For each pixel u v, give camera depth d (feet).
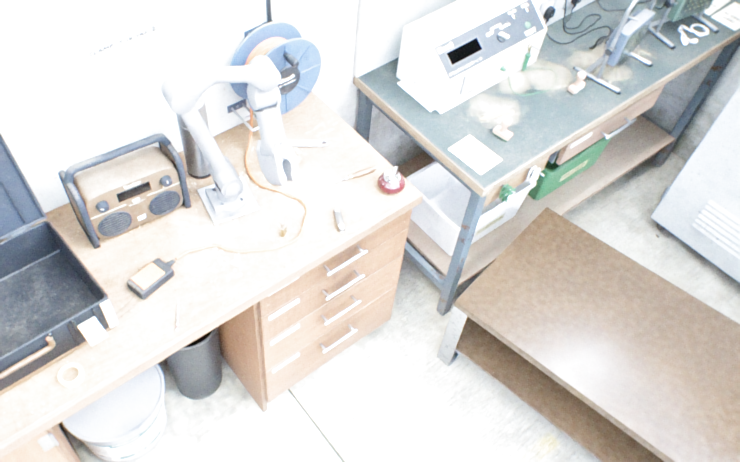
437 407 8.934
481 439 8.724
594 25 9.263
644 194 11.345
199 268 6.479
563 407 8.478
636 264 8.681
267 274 6.481
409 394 9.014
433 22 7.964
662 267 10.490
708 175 9.635
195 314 6.185
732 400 7.677
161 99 6.711
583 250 8.763
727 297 10.239
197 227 6.763
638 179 11.536
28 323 6.020
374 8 7.801
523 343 7.915
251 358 7.868
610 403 7.553
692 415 7.541
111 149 6.735
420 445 8.627
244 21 6.728
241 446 8.493
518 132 8.007
